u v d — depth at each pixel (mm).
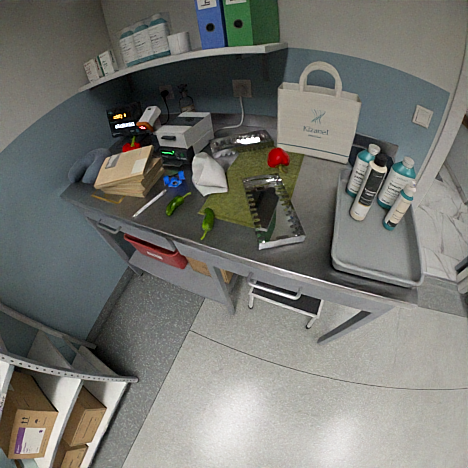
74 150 789
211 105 882
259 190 603
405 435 570
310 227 515
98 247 1115
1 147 413
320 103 533
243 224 535
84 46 547
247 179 610
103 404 791
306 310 1006
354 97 543
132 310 1308
